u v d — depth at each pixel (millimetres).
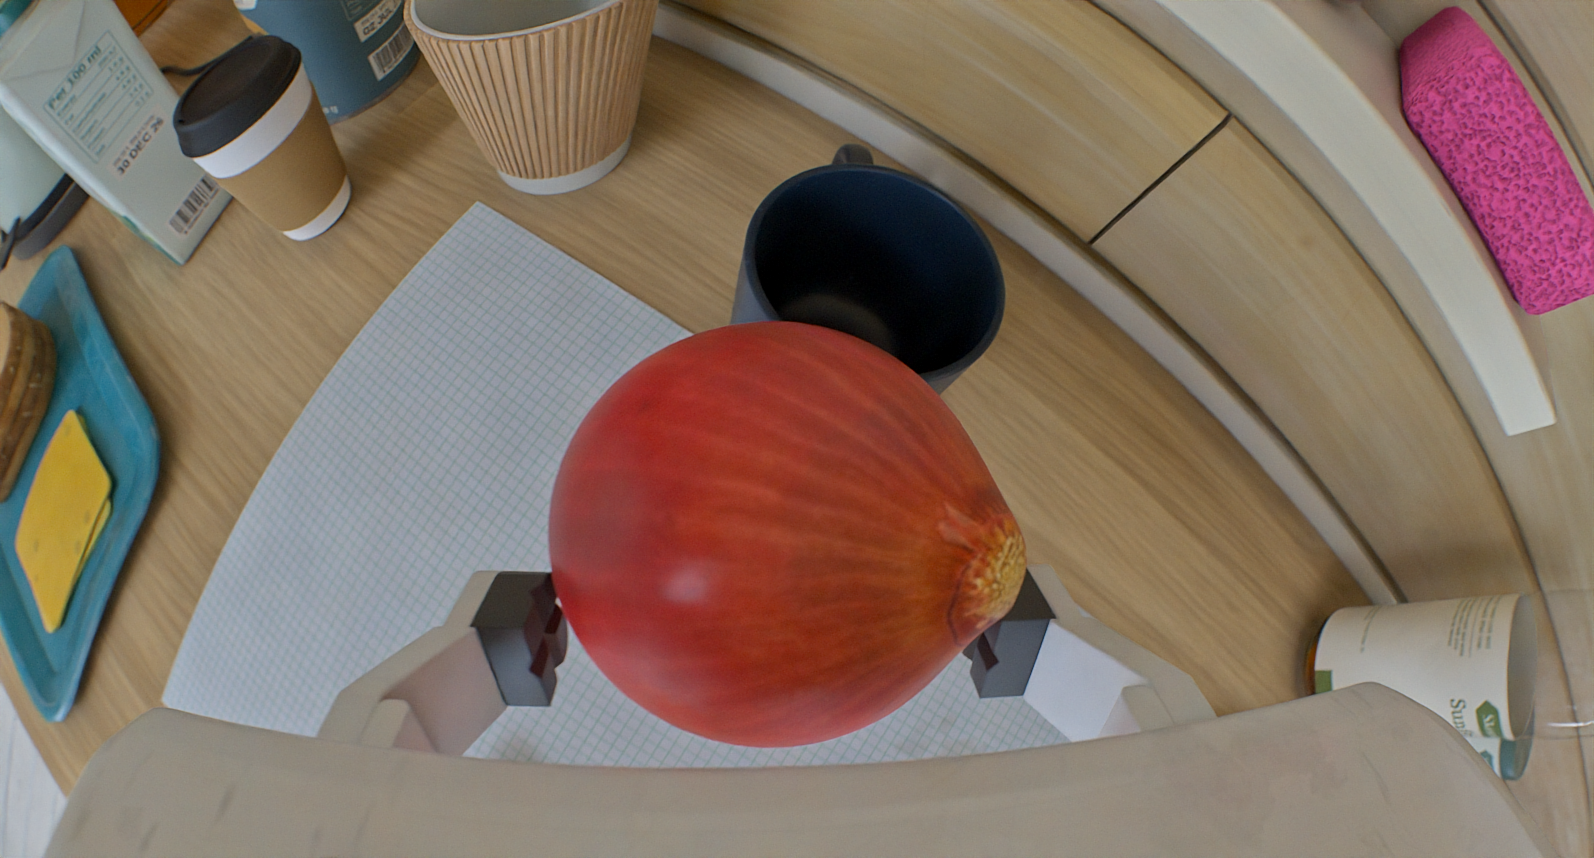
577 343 236
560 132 195
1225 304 253
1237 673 298
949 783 57
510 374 228
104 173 96
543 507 226
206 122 103
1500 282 75
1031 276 295
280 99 126
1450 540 253
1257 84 80
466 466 219
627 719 224
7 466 115
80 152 75
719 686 74
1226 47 77
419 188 224
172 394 178
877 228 214
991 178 276
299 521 196
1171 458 303
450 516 216
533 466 226
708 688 75
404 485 212
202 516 181
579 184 241
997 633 94
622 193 249
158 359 176
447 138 230
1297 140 157
